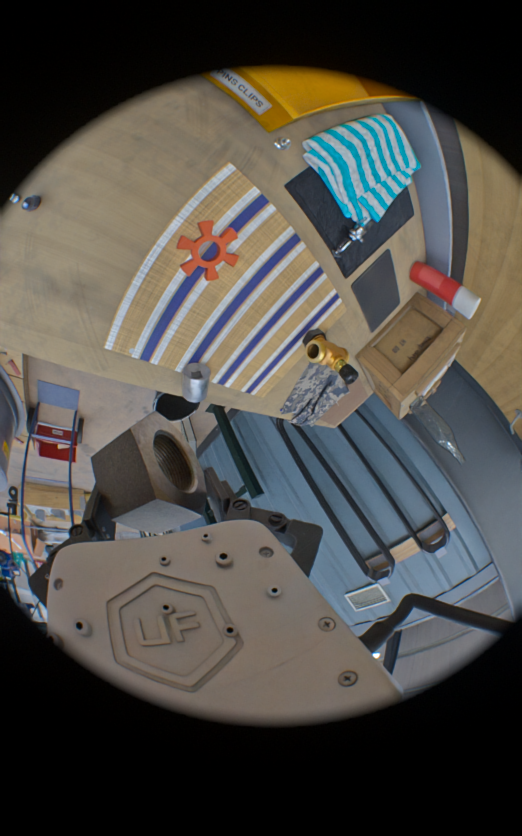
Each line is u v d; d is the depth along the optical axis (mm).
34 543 953
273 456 1554
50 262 85
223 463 1899
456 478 674
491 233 126
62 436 944
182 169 98
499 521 417
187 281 211
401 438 1025
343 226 231
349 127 72
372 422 1149
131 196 96
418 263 350
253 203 166
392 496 961
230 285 245
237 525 69
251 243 210
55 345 151
